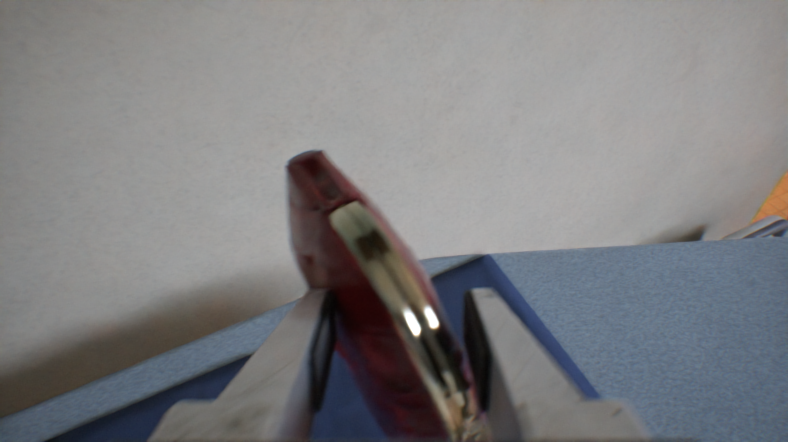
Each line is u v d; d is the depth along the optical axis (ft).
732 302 1.364
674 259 1.470
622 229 2.914
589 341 1.303
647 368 1.247
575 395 0.298
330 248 0.450
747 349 1.270
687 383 1.217
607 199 2.589
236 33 1.204
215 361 1.307
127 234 1.447
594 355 1.276
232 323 1.922
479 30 1.515
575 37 1.713
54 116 1.148
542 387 0.306
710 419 1.157
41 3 0.998
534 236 2.510
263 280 1.837
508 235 2.392
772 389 1.198
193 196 1.460
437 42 1.477
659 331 1.314
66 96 1.132
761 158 3.120
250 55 1.255
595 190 2.472
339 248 0.439
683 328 1.317
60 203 1.294
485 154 1.916
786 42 2.337
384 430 0.542
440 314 0.443
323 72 1.377
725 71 2.272
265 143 1.447
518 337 0.369
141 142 1.281
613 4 1.688
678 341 1.293
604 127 2.146
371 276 0.406
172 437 0.248
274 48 1.271
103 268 1.489
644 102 2.153
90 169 1.269
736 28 2.089
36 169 1.210
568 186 2.336
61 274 1.438
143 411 1.215
